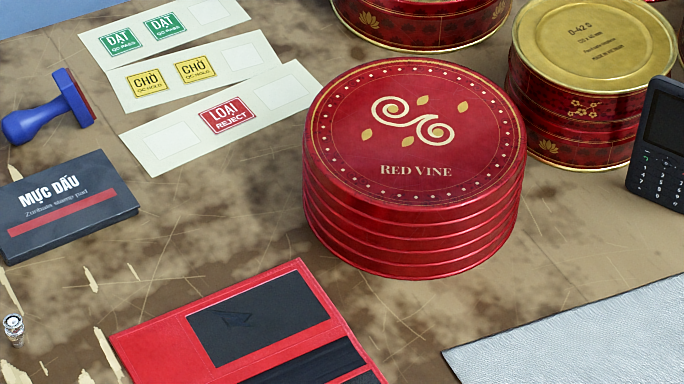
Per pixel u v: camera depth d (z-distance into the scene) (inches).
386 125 40.73
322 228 40.91
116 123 44.88
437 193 38.84
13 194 41.82
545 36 43.11
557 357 38.45
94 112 45.22
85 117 44.26
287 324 39.08
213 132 44.60
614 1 44.39
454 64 42.60
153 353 38.25
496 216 39.80
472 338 39.03
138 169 43.44
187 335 38.70
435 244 39.42
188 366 37.97
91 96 45.75
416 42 47.19
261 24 48.50
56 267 40.58
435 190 38.92
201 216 42.09
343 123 40.76
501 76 46.81
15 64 46.80
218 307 39.46
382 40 47.56
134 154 43.84
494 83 42.03
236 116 45.11
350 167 39.49
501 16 48.29
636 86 41.29
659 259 41.21
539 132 43.18
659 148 41.11
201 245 41.28
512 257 41.16
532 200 42.81
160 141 44.27
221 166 43.60
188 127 44.74
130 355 38.19
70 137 44.39
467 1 46.22
